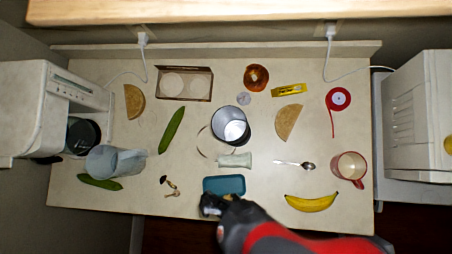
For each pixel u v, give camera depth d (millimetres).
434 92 620
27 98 644
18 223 892
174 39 874
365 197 789
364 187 794
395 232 1558
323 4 338
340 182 806
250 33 805
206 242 1708
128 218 1609
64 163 953
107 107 910
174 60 953
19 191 891
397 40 795
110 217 1421
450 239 1512
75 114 939
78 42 939
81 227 1199
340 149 821
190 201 864
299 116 855
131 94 924
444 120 607
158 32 832
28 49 904
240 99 853
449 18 670
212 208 478
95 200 913
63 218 1090
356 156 757
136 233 1685
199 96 901
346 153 776
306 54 851
